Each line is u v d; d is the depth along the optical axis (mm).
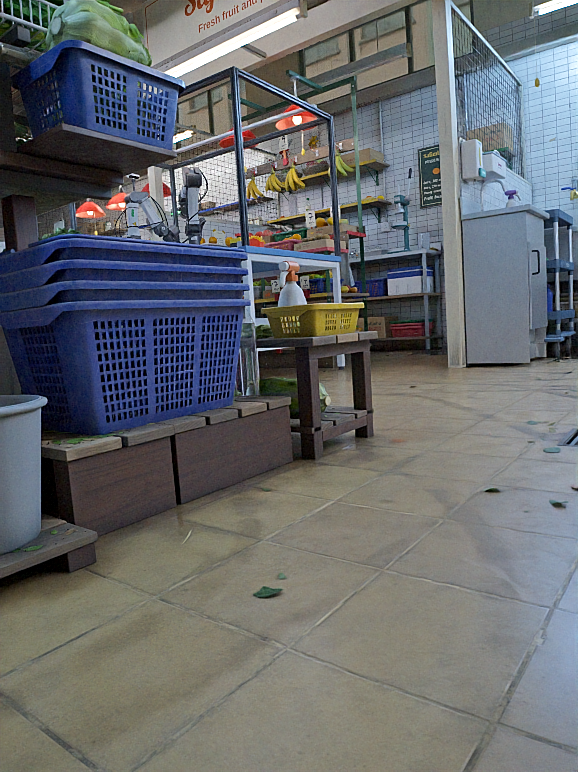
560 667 474
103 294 893
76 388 912
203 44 3460
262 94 5803
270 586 668
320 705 450
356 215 5320
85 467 847
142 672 509
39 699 476
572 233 3707
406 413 1798
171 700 467
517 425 1496
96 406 910
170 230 3487
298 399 1282
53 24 913
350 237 4023
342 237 3864
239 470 1126
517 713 422
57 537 750
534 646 508
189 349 1056
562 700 432
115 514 891
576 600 582
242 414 1124
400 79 4797
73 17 901
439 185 4777
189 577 706
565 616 553
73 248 850
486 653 503
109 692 482
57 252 865
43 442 888
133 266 920
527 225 2913
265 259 2870
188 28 4027
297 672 496
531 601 588
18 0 1030
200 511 962
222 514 940
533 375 2582
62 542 730
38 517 755
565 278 3781
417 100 4806
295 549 774
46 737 428
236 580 689
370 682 475
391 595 626
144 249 937
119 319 919
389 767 380
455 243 3079
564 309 3881
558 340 3014
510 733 402
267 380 1497
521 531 779
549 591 606
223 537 835
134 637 571
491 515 850
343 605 611
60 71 925
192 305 1027
